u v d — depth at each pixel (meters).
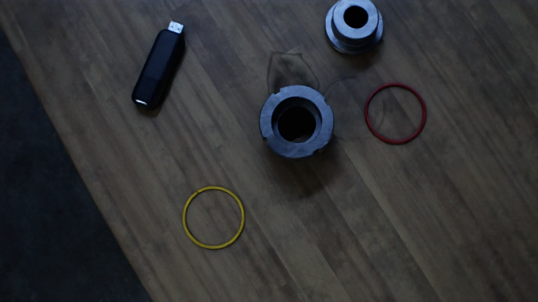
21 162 1.540
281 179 0.632
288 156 0.590
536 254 0.606
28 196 1.526
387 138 0.632
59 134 0.652
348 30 0.615
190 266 0.624
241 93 0.647
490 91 0.633
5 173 1.538
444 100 0.634
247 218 0.628
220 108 0.646
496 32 0.642
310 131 0.637
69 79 0.660
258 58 0.652
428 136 0.630
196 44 0.658
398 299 0.608
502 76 0.635
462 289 0.606
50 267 1.497
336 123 0.637
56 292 1.487
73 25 0.669
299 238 0.622
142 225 0.633
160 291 0.622
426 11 0.649
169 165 0.640
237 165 0.636
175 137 0.644
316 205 0.626
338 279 0.614
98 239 1.501
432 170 0.625
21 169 1.537
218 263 0.623
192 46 0.658
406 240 0.616
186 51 0.657
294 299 0.614
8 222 1.520
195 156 0.640
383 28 0.649
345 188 0.627
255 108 0.644
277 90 0.645
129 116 0.650
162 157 0.642
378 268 0.614
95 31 0.667
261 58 0.651
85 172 0.644
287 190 0.630
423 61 0.641
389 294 0.609
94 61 0.662
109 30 0.666
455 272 0.609
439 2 0.650
